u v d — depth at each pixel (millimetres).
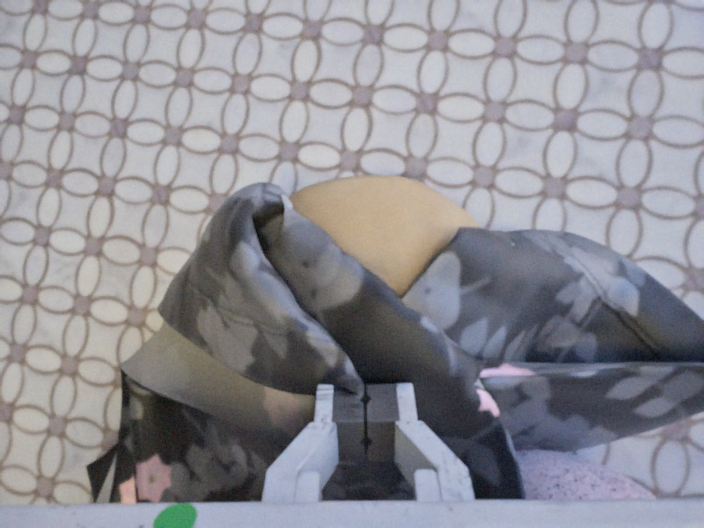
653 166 209
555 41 220
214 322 177
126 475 230
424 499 119
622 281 203
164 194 245
